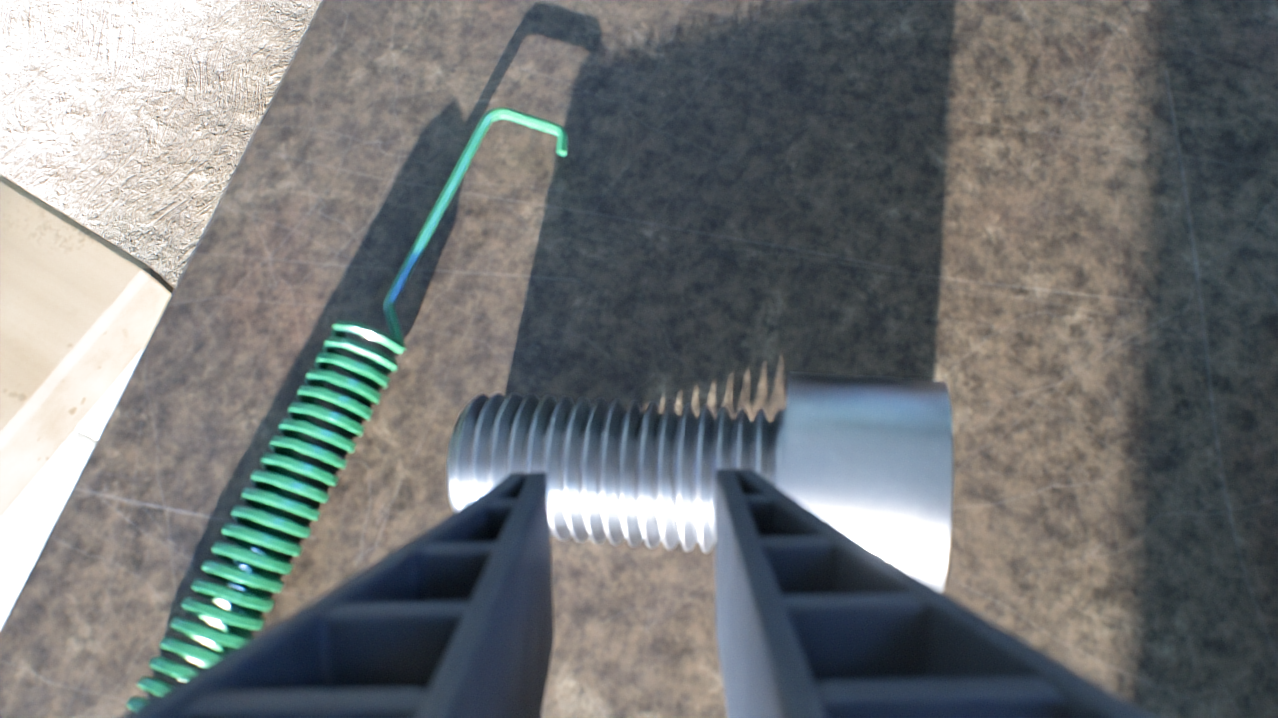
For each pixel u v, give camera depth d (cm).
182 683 5.7
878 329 15.8
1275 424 15.0
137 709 5.4
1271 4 17.8
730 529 8.7
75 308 19.5
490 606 6.8
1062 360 15.5
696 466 12.7
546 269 16.3
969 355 15.6
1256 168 16.6
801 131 17.1
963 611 6.6
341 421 14.4
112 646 14.4
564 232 16.6
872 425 12.1
